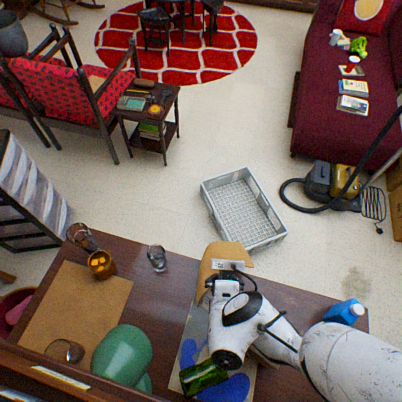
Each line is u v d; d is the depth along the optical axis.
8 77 1.793
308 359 0.399
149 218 1.973
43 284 0.996
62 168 2.204
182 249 1.851
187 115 2.546
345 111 1.968
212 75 2.862
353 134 1.871
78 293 0.977
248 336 0.575
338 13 2.497
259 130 2.453
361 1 2.367
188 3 3.711
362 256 1.837
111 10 3.602
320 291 1.712
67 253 1.060
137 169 2.206
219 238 1.897
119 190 2.098
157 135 2.115
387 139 1.845
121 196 2.069
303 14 3.599
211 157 2.280
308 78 2.208
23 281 1.725
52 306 0.952
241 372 0.858
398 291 1.718
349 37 2.500
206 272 0.955
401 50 2.229
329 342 0.385
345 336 0.381
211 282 0.834
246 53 3.083
